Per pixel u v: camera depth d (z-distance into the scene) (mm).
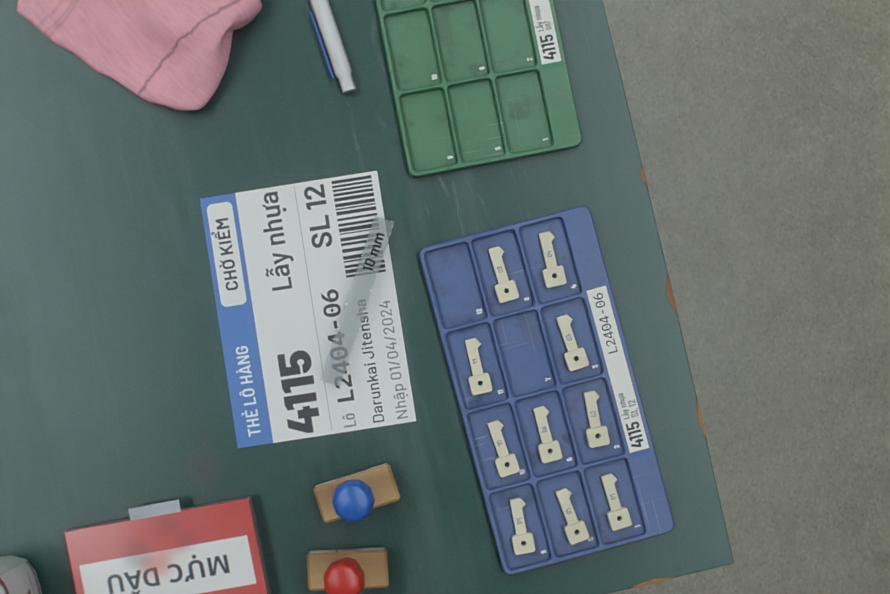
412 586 802
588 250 802
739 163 1614
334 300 807
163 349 806
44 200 809
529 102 809
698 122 1616
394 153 810
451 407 805
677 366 807
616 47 1619
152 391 805
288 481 804
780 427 1604
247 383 805
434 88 805
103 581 786
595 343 804
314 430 803
